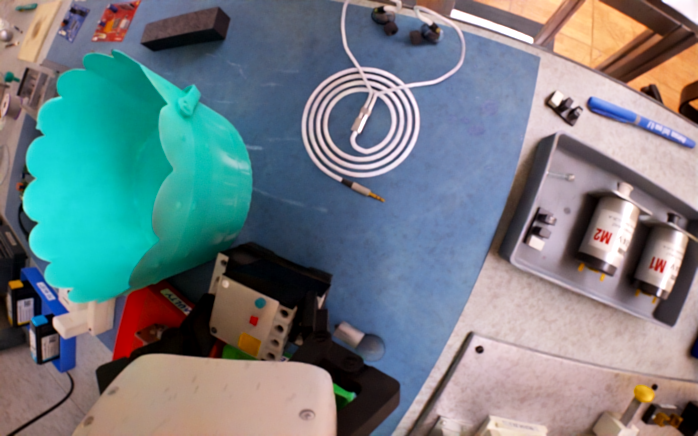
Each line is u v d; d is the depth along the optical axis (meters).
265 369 0.100
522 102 0.212
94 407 0.067
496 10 0.995
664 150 0.174
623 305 0.165
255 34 0.275
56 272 0.160
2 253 0.303
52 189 0.195
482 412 0.177
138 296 0.256
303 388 0.090
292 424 0.072
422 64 0.234
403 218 0.223
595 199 0.186
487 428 0.167
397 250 0.221
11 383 0.254
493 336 0.195
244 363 0.104
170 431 0.062
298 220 0.241
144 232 0.275
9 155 0.399
